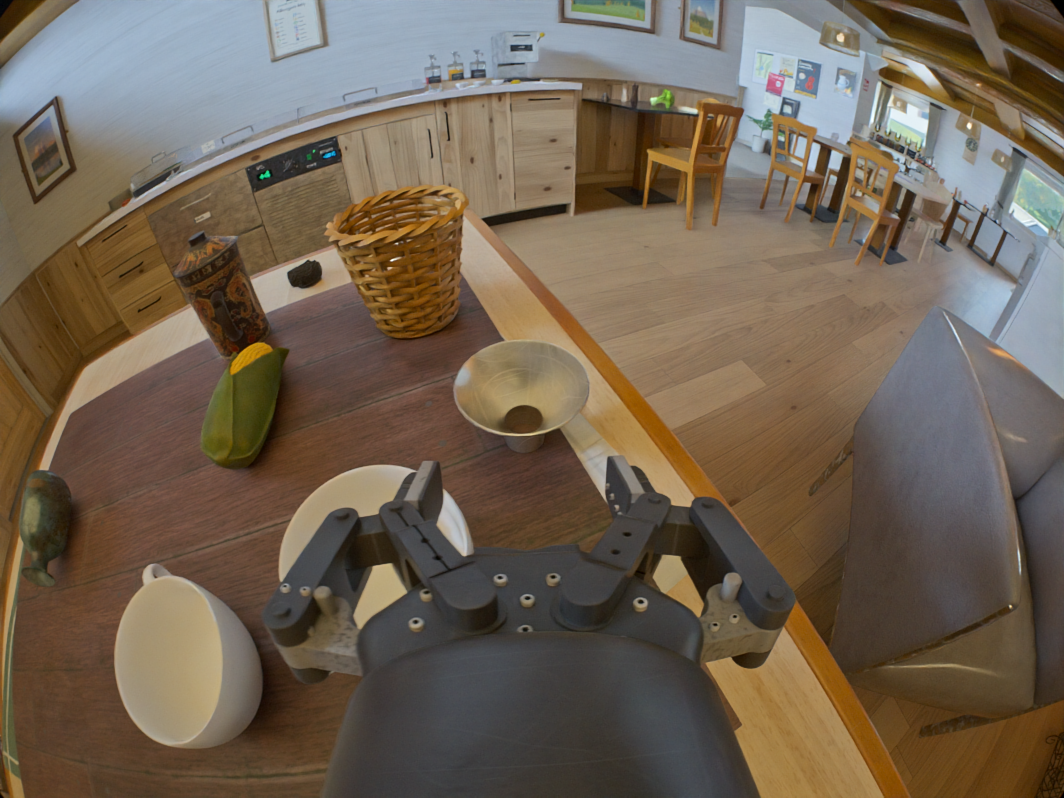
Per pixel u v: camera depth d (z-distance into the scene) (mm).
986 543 241
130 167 1322
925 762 380
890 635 358
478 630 80
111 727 106
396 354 372
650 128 2356
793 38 3335
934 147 3642
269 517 253
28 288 1112
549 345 284
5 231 757
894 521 490
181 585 156
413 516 126
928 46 1605
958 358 423
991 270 3053
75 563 192
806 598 835
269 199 1582
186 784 103
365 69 1749
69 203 1130
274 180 1528
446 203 363
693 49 2296
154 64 970
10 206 726
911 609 340
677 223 2413
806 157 2178
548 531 250
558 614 85
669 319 1653
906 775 383
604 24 1980
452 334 389
